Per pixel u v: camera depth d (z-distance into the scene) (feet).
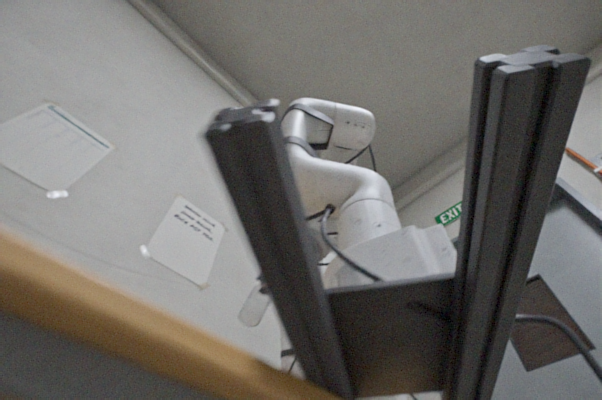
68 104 3.332
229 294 3.462
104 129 3.499
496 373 0.797
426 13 6.456
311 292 0.615
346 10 6.435
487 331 0.719
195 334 0.653
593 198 4.956
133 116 3.974
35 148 2.786
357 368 0.977
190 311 2.988
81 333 0.574
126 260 2.811
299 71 7.132
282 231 0.525
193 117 4.997
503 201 0.487
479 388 0.854
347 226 1.251
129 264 2.810
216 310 3.213
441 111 7.643
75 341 0.579
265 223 0.537
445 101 7.501
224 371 0.659
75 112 3.339
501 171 0.456
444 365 0.965
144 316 0.597
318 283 0.643
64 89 3.409
